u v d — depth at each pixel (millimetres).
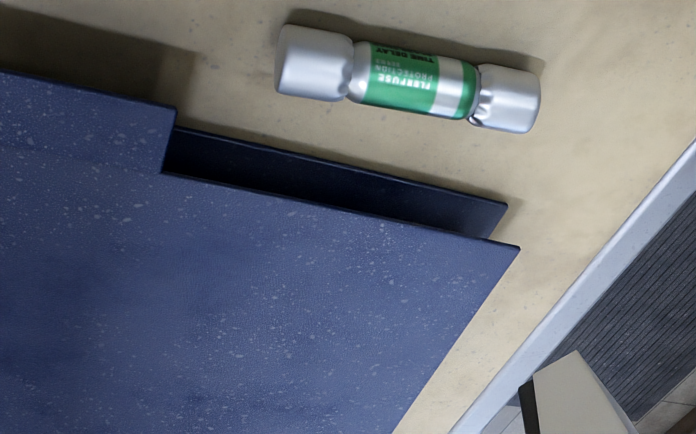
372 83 158
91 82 154
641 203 226
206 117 169
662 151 210
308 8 155
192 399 220
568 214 221
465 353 262
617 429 66
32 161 147
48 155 147
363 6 157
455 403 285
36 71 149
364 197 196
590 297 254
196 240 175
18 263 166
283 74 151
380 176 193
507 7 166
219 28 153
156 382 210
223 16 151
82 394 206
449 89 165
